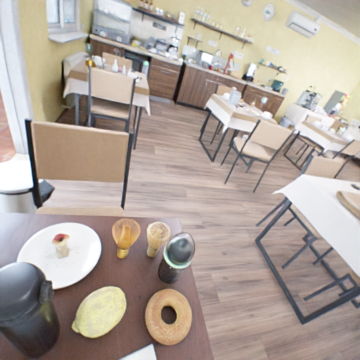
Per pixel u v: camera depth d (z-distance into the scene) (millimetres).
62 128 726
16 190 931
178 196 1908
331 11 3886
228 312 1177
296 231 2020
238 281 1364
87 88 1784
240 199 2182
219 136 3611
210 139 3355
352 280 1132
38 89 1669
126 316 398
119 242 464
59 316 366
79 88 1768
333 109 5796
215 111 2628
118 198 1654
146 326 395
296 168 3502
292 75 5167
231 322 1136
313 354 1122
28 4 1321
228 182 2396
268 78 5083
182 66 4188
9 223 477
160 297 416
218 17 4004
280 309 1288
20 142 1650
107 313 339
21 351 284
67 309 378
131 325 389
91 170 846
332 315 1364
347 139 3178
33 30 1455
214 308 1172
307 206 1254
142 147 2454
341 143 3016
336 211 1092
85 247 477
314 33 4431
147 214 1609
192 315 437
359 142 2860
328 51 4948
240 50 4504
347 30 4578
